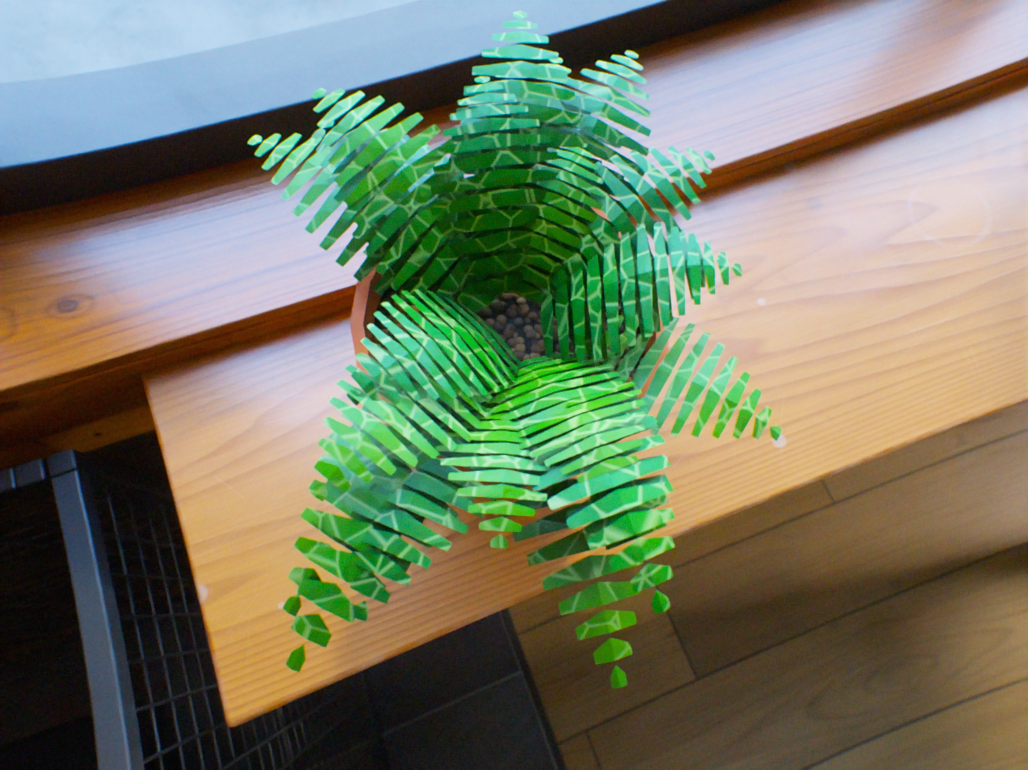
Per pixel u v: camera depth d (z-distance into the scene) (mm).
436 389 285
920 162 554
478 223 316
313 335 482
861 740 1197
